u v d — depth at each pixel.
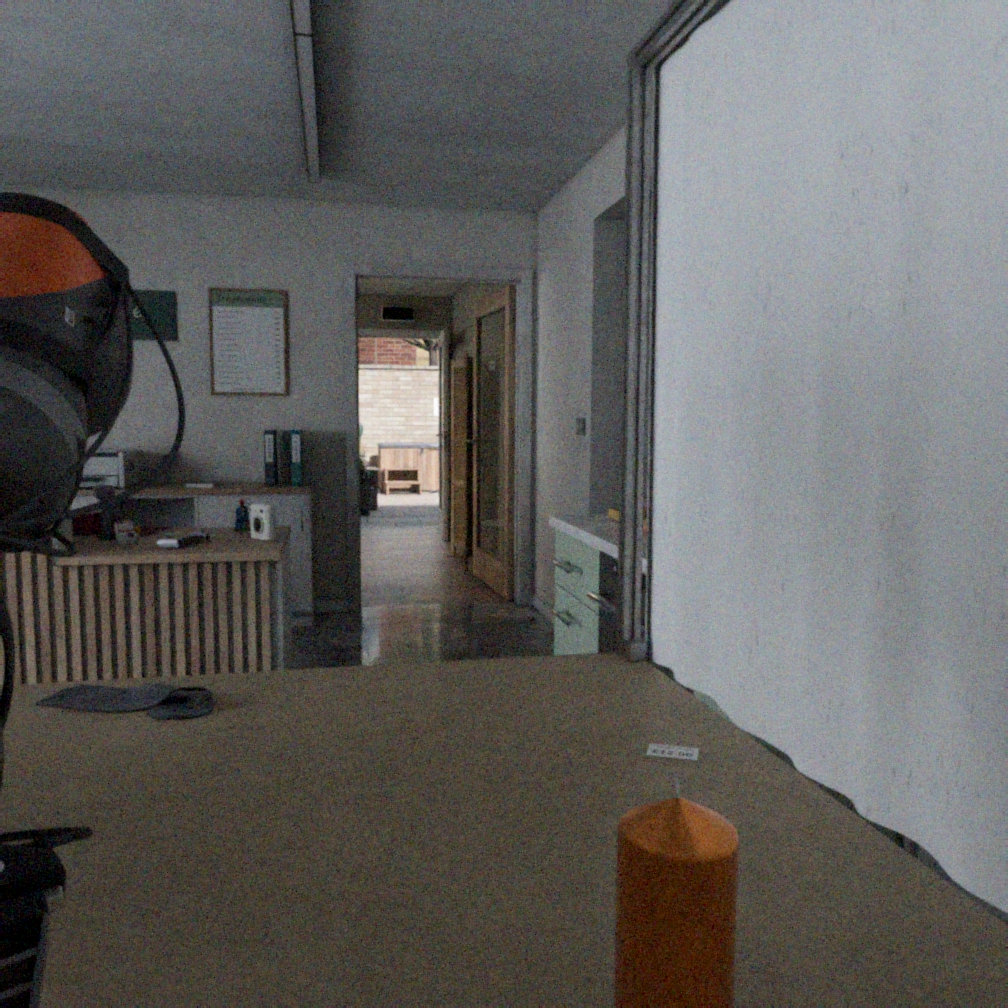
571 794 0.864
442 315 9.181
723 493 1.117
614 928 0.637
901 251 0.761
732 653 1.077
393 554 7.611
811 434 0.903
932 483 0.742
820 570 0.886
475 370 6.422
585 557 2.321
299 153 4.198
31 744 0.986
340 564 5.332
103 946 0.612
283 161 4.331
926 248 0.740
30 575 2.797
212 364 5.058
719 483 1.134
